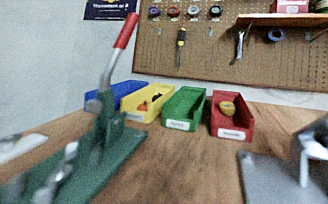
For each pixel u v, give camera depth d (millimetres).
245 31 449
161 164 184
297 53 412
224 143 233
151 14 496
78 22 637
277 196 144
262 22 387
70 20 611
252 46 441
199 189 154
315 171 178
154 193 147
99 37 605
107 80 191
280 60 420
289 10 352
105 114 193
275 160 193
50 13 538
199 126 281
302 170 156
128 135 223
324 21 339
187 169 178
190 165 185
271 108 397
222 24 467
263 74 428
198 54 478
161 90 445
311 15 310
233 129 240
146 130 258
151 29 524
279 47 423
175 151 209
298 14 316
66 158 168
